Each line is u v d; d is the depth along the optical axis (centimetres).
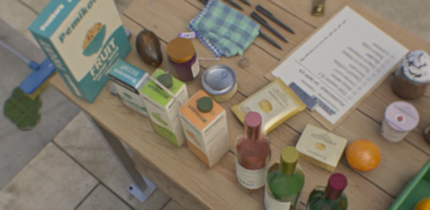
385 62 118.5
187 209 169.3
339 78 117.4
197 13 128.2
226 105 116.6
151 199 197.9
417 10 228.8
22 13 240.8
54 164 206.5
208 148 100.3
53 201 199.8
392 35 122.1
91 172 204.3
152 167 176.4
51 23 95.8
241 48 121.0
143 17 128.6
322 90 116.3
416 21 226.3
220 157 109.9
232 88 113.5
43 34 94.8
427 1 230.6
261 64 120.7
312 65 119.3
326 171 108.5
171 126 102.2
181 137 109.8
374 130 111.9
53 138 211.6
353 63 118.9
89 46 107.0
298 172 85.3
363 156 103.7
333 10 126.2
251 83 118.7
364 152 103.8
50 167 206.1
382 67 118.0
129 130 115.2
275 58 121.3
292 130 113.0
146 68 122.0
